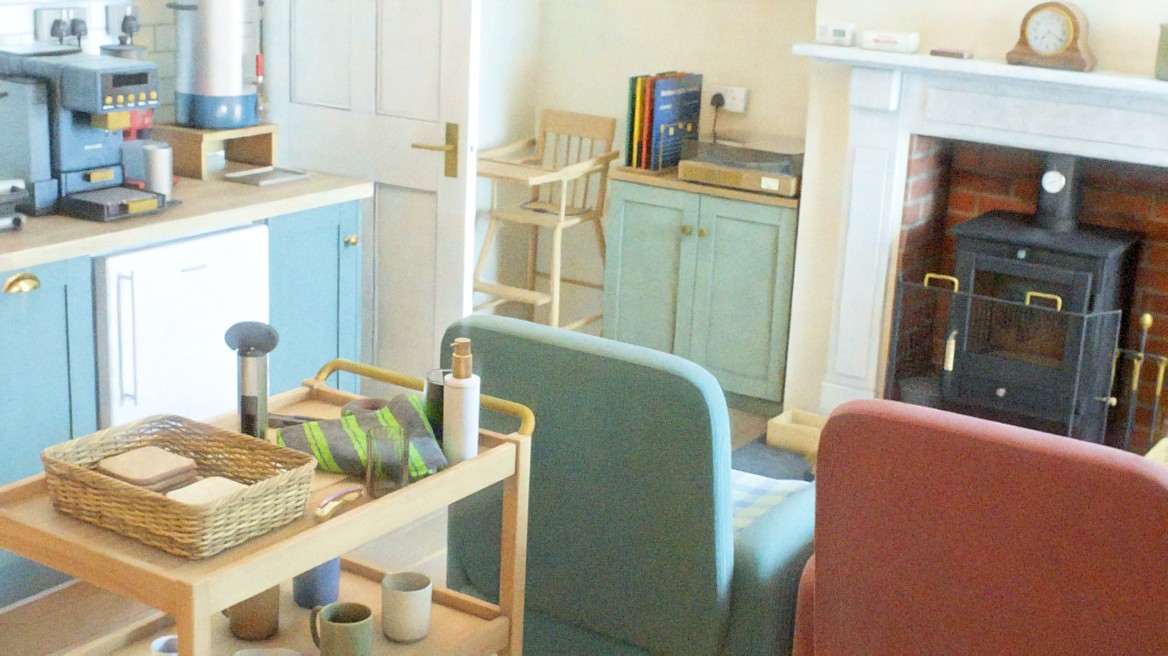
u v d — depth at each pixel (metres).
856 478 2.786
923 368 5.557
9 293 3.707
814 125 5.268
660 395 2.947
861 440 2.761
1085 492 2.564
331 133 4.963
